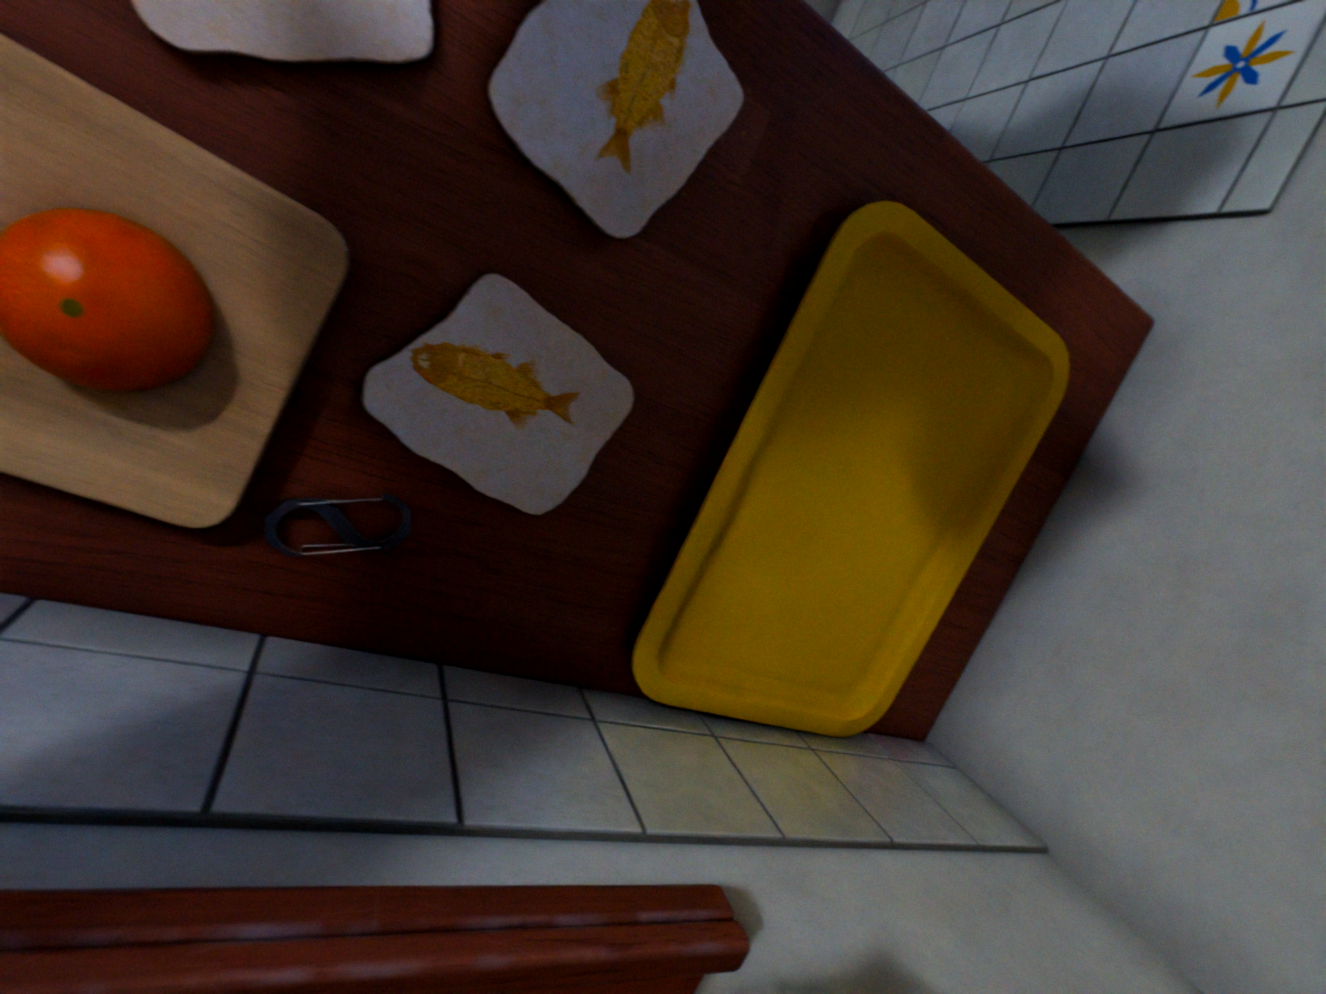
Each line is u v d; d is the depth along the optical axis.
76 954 0.119
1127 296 0.549
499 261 0.347
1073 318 0.531
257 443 0.317
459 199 0.330
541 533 0.410
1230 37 0.591
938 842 0.461
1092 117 0.691
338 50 0.285
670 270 0.386
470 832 0.295
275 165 0.297
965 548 0.542
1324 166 0.507
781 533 0.481
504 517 0.397
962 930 0.385
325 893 0.150
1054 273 0.506
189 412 0.302
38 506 0.305
